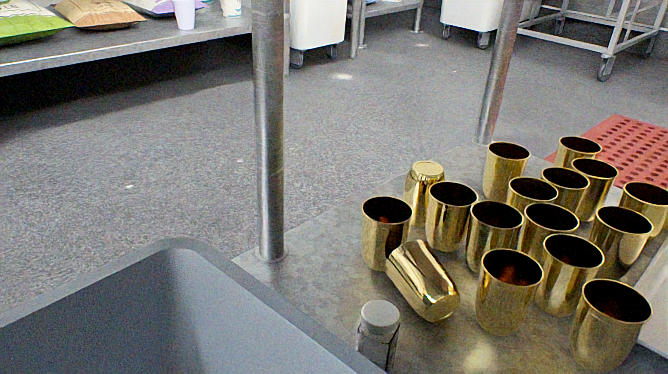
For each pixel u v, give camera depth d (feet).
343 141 5.832
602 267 2.668
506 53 3.695
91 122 5.949
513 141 6.046
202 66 7.858
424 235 2.988
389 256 2.490
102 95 6.668
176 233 4.202
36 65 5.175
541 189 2.951
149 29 6.315
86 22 5.855
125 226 4.251
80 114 6.125
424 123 6.381
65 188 4.708
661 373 2.205
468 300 2.536
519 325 2.299
